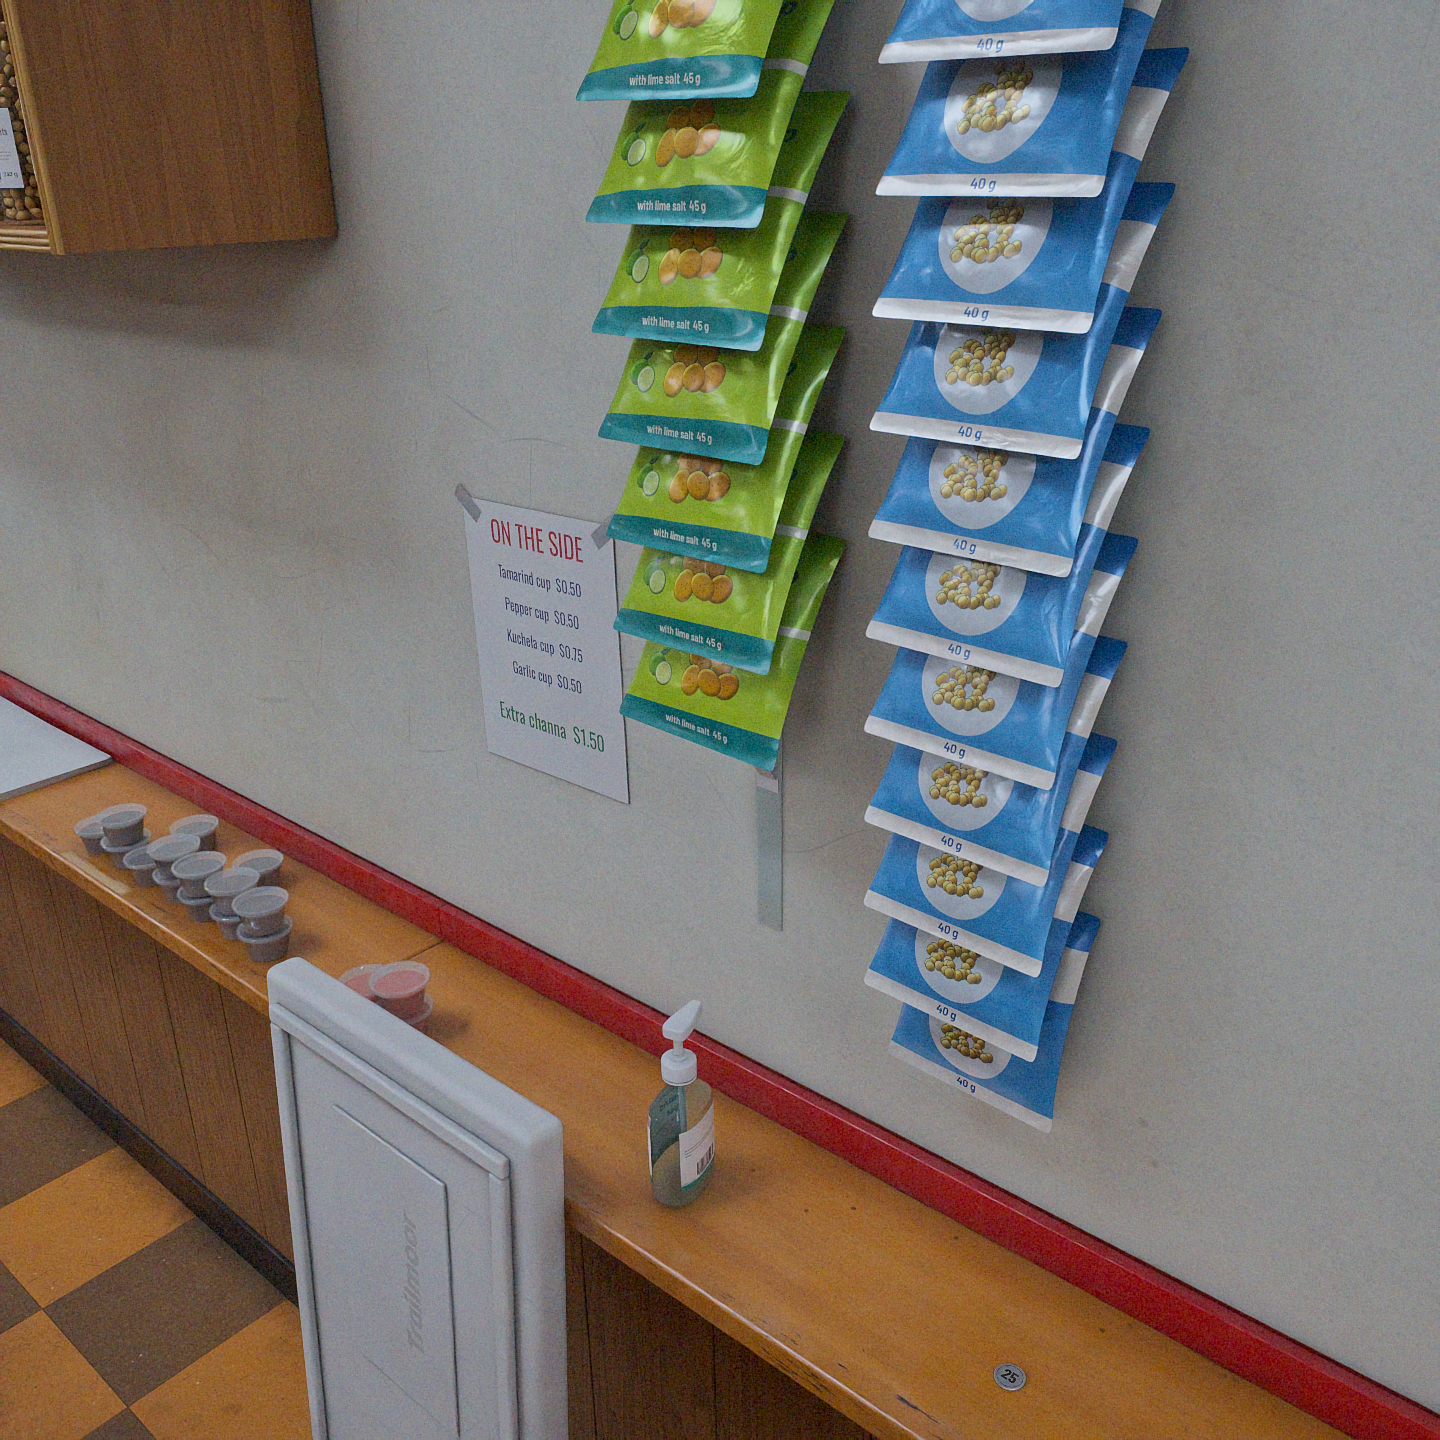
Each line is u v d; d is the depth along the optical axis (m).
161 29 1.186
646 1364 1.610
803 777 1.164
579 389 1.202
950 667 0.921
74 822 1.930
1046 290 0.776
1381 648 0.812
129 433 1.795
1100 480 0.853
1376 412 0.774
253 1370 2.193
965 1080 1.071
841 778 1.135
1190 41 0.780
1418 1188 0.902
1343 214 0.755
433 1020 1.471
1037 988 0.969
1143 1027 1.009
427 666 1.495
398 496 1.434
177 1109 2.430
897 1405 1.010
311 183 1.327
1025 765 0.887
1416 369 0.754
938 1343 1.062
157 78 1.193
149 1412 2.123
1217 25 0.768
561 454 1.244
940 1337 1.067
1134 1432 0.985
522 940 1.536
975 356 0.830
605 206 0.970
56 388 1.900
